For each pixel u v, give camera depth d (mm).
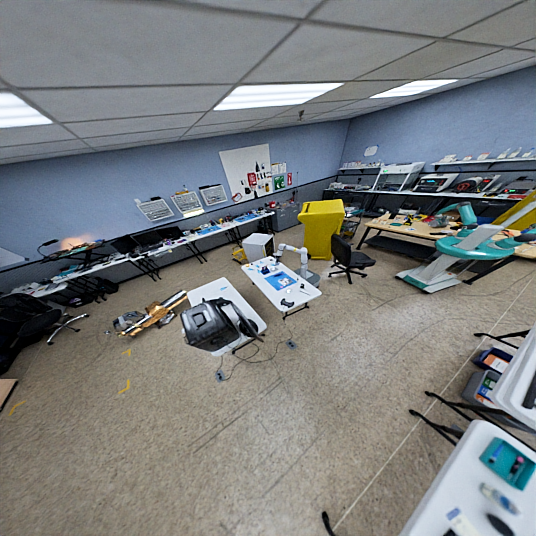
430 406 1282
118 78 745
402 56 1081
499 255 1467
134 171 2489
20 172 1971
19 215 2200
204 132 2260
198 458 1250
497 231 1394
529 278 2085
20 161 1905
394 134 3368
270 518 996
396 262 2741
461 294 2051
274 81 1086
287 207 4010
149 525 1043
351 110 2768
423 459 1084
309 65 962
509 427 1137
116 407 1624
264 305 2420
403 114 3108
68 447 1427
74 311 3041
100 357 2130
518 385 854
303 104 1800
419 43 953
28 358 2305
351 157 4247
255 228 4581
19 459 1413
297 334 1958
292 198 4409
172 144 2500
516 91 2205
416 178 3506
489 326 1693
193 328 1154
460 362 1482
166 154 2544
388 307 2063
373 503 983
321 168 4342
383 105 2886
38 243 2489
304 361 1698
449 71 1617
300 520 976
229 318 1632
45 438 1507
